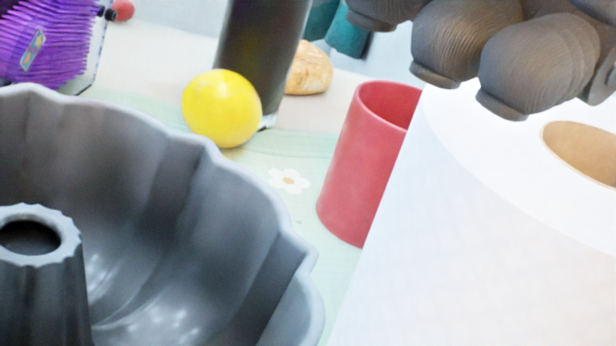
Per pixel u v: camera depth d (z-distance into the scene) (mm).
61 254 364
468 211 240
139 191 490
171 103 712
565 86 128
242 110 629
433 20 138
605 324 230
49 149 480
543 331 235
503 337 241
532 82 124
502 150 257
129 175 491
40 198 490
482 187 236
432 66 140
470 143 255
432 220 252
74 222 499
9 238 388
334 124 770
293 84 784
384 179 582
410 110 643
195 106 622
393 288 268
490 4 142
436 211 250
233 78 632
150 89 727
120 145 488
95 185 496
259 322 441
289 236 425
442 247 249
